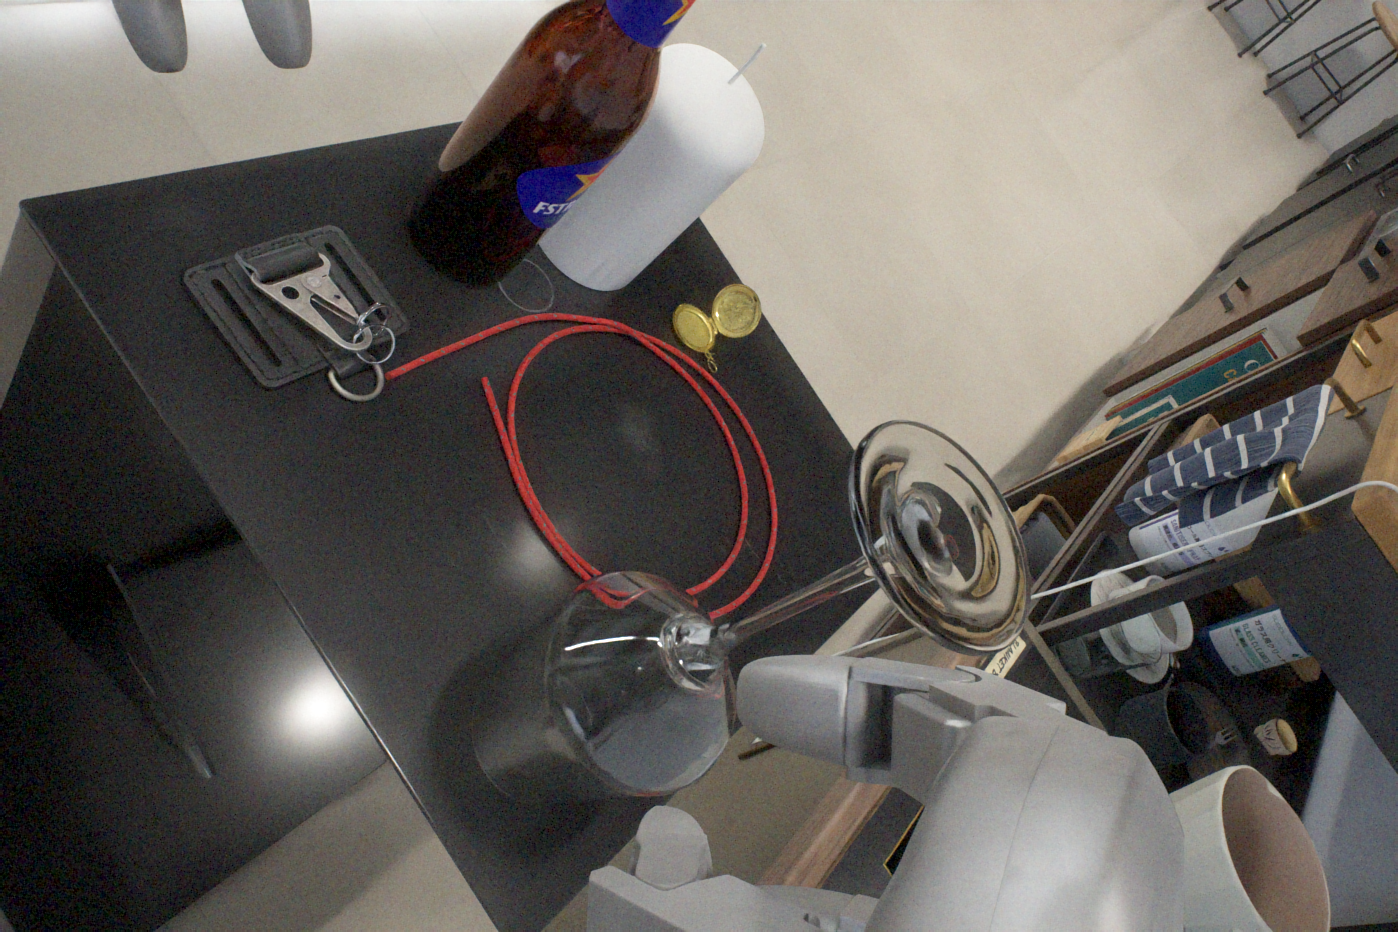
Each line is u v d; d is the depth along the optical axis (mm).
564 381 550
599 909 192
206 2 1411
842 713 249
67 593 986
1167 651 1280
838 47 2438
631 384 579
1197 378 2028
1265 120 4403
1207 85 4111
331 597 427
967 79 2798
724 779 1177
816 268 2017
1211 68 4243
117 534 908
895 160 2382
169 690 998
